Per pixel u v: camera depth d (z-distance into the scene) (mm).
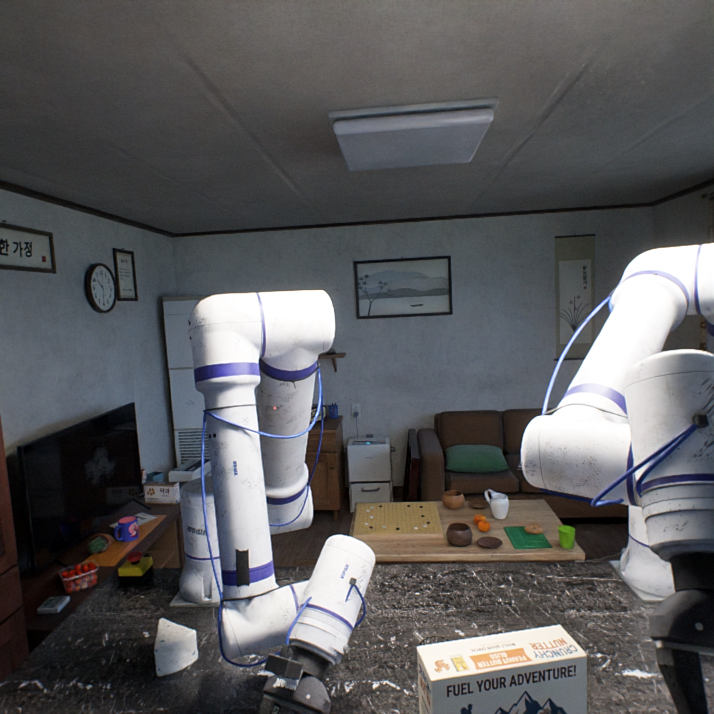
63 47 1237
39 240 2690
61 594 2188
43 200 2729
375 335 4275
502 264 4133
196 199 3003
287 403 1173
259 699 1025
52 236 2780
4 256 2443
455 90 1615
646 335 857
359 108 1724
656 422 518
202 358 1011
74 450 2534
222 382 997
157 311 4004
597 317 4116
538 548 2465
